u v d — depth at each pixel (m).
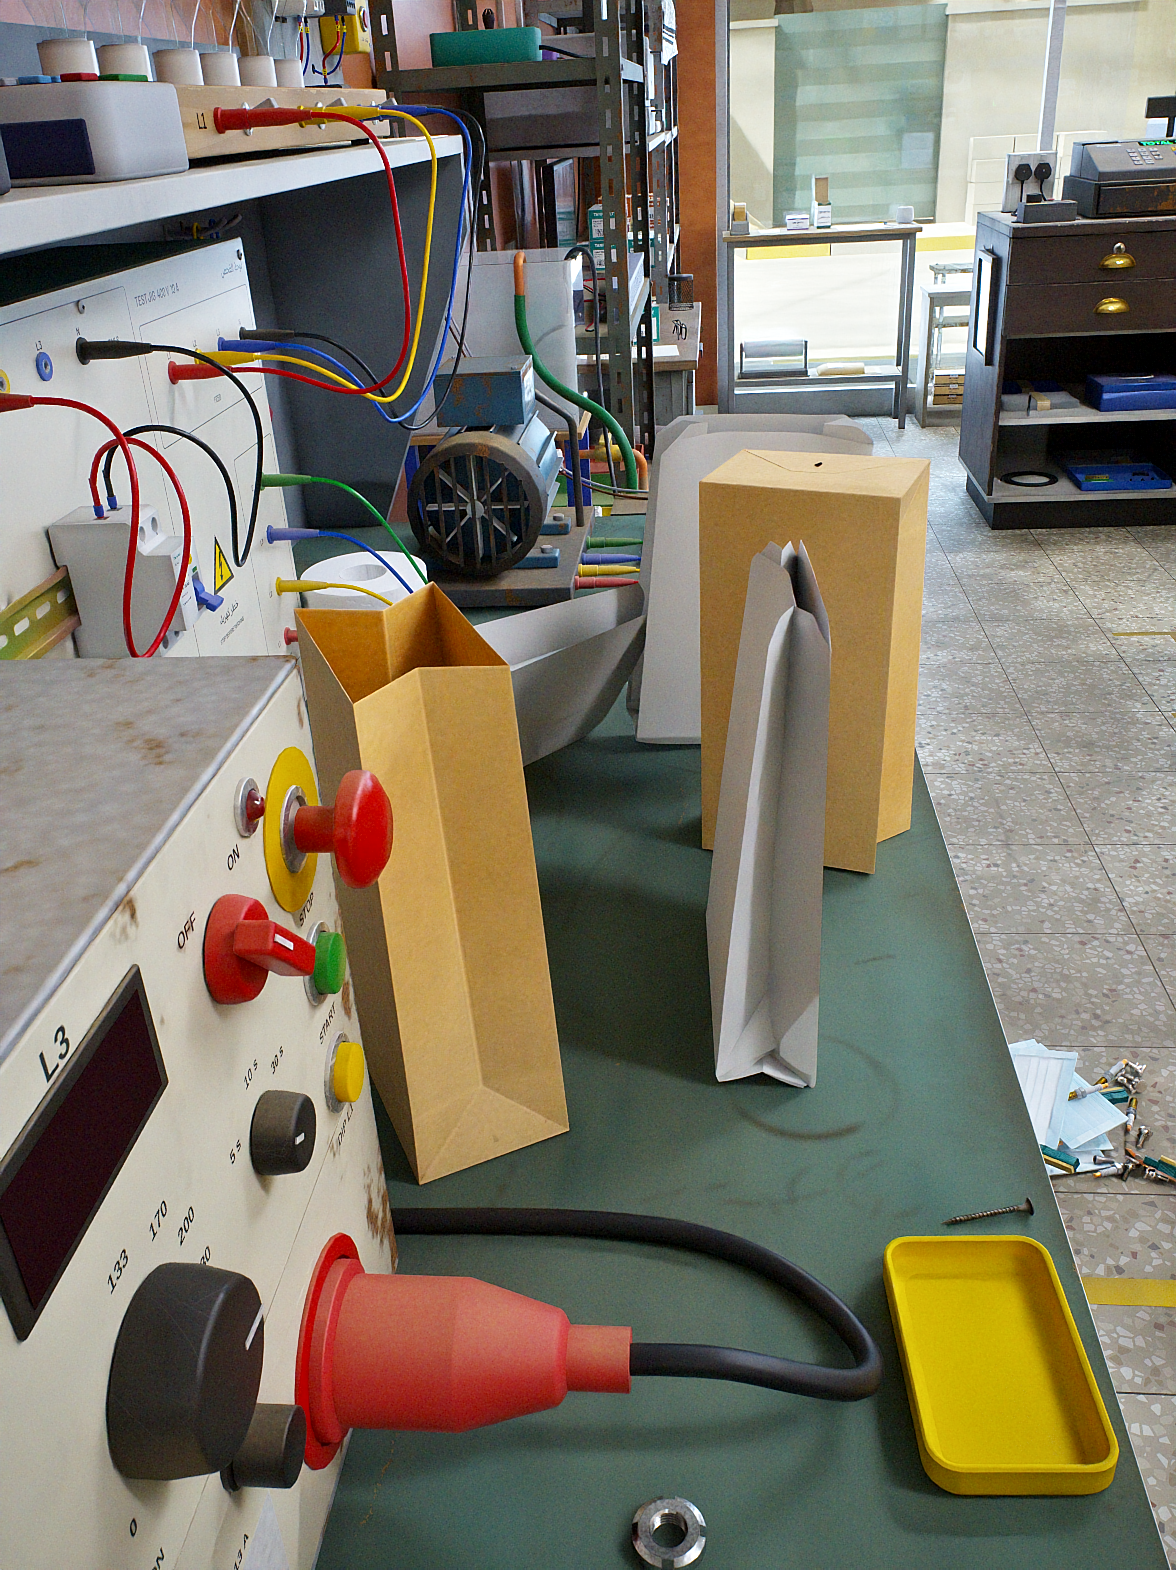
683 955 0.789
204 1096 0.363
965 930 0.796
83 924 0.300
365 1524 0.481
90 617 0.738
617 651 0.975
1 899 0.312
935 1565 0.456
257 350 0.970
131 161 0.676
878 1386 0.491
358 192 1.476
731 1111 0.666
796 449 0.917
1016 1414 0.501
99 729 0.398
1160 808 2.579
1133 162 3.801
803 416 0.915
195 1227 0.357
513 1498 0.487
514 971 0.609
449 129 2.679
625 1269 0.579
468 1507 0.485
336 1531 0.479
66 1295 0.286
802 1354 0.535
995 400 4.025
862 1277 0.568
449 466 1.336
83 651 0.748
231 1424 0.323
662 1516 0.472
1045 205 3.802
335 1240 0.478
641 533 1.566
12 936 0.297
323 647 0.619
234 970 0.363
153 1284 0.321
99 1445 0.301
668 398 3.747
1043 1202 0.600
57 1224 0.278
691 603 0.961
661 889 0.857
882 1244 0.584
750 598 0.701
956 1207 0.601
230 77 1.032
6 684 0.436
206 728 0.395
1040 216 3.816
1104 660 3.244
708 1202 0.612
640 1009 0.745
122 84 0.668
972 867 2.424
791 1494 0.482
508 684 0.544
